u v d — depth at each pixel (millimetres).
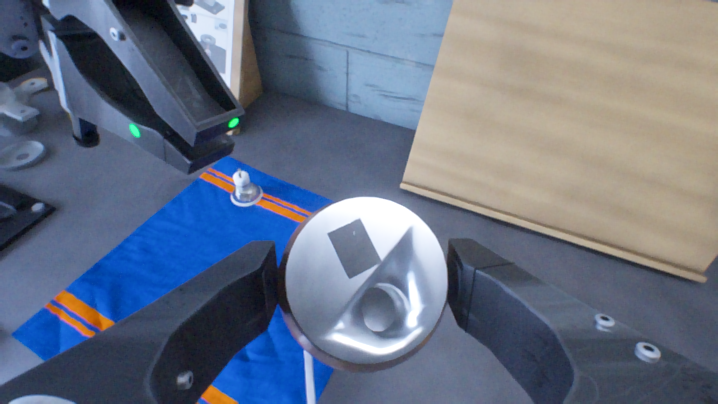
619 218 477
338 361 109
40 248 453
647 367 66
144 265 444
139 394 61
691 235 458
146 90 123
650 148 439
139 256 452
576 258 492
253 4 608
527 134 477
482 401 362
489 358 392
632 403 58
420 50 556
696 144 423
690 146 425
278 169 579
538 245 503
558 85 446
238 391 354
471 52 464
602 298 451
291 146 621
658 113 424
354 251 109
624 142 445
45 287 418
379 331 130
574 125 456
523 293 90
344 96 681
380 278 109
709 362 403
